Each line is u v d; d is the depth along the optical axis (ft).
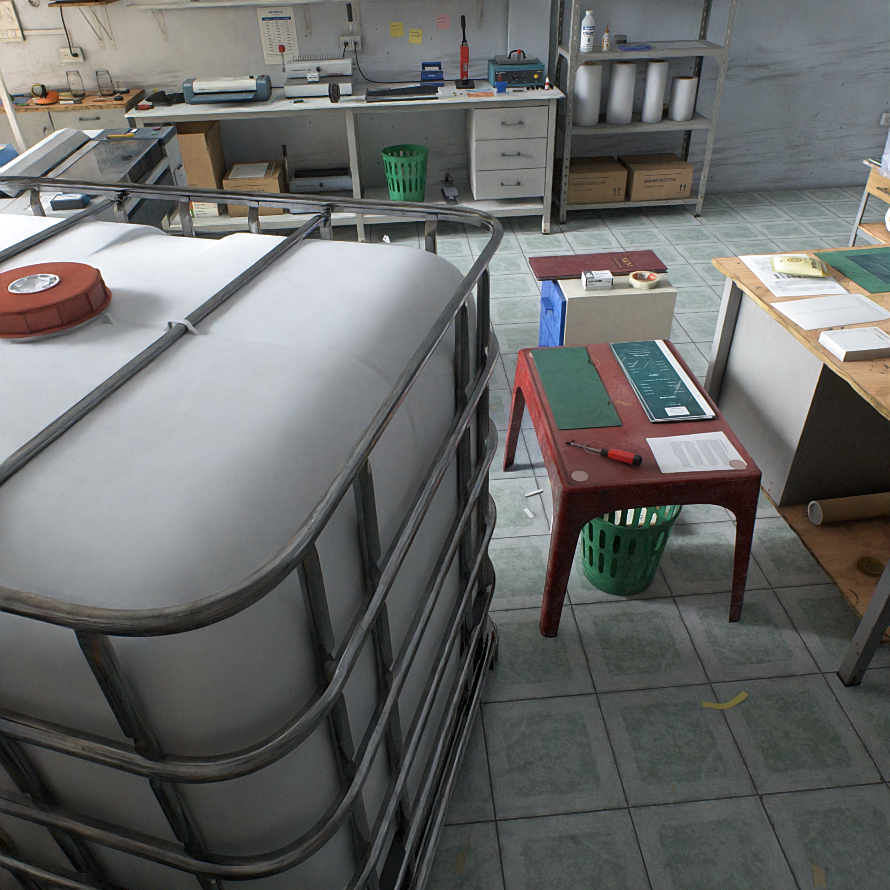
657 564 6.953
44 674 2.413
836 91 15.678
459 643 5.275
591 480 5.888
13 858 3.468
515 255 14.070
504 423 9.465
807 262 6.935
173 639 2.244
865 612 5.787
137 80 14.463
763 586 7.096
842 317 6.249
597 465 6.045
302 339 3.371
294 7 13.963
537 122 13.624
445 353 3.852
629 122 14.585
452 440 3.770
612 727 5.914
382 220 14.462
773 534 7.677
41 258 4.274
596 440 6.329
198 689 2.308
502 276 13.276
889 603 5.556
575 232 14.993
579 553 7.522
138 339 3.413
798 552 7.455
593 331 7.996
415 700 4.223
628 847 5.154
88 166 8.663
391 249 4.260
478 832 5.265
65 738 2.443
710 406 6.712
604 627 6.740
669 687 6.207
